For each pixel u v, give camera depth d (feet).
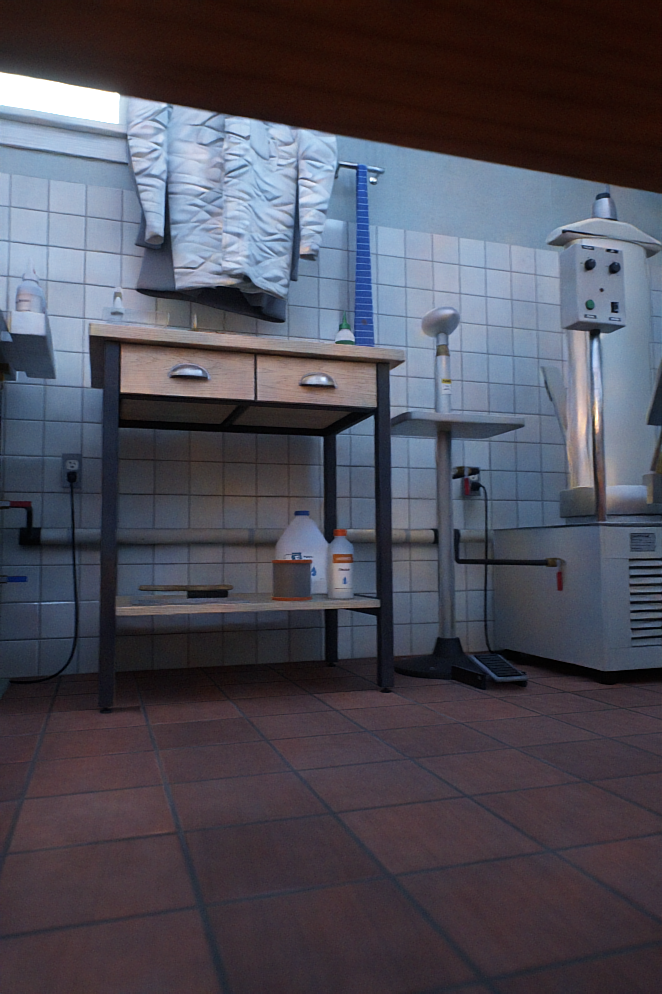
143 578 7.499
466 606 8.635
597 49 2.157
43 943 2.208
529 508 9.000
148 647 7.464
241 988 1.970
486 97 2.380
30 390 7.291
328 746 4.443
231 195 6.895
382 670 6.127
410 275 8.723
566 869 2.692
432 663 7.039
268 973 2.040
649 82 2.311
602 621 6.375
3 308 7.269
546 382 8.612
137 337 5.598
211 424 7.379
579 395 7.448
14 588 7.111
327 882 2.602
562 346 9.334
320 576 7.027
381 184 8.713
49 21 2.026
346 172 8.581
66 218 7.524
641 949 2.150
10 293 7.300
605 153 2.721
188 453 7.739
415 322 8.697
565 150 2.698
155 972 2.050
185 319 7.834
